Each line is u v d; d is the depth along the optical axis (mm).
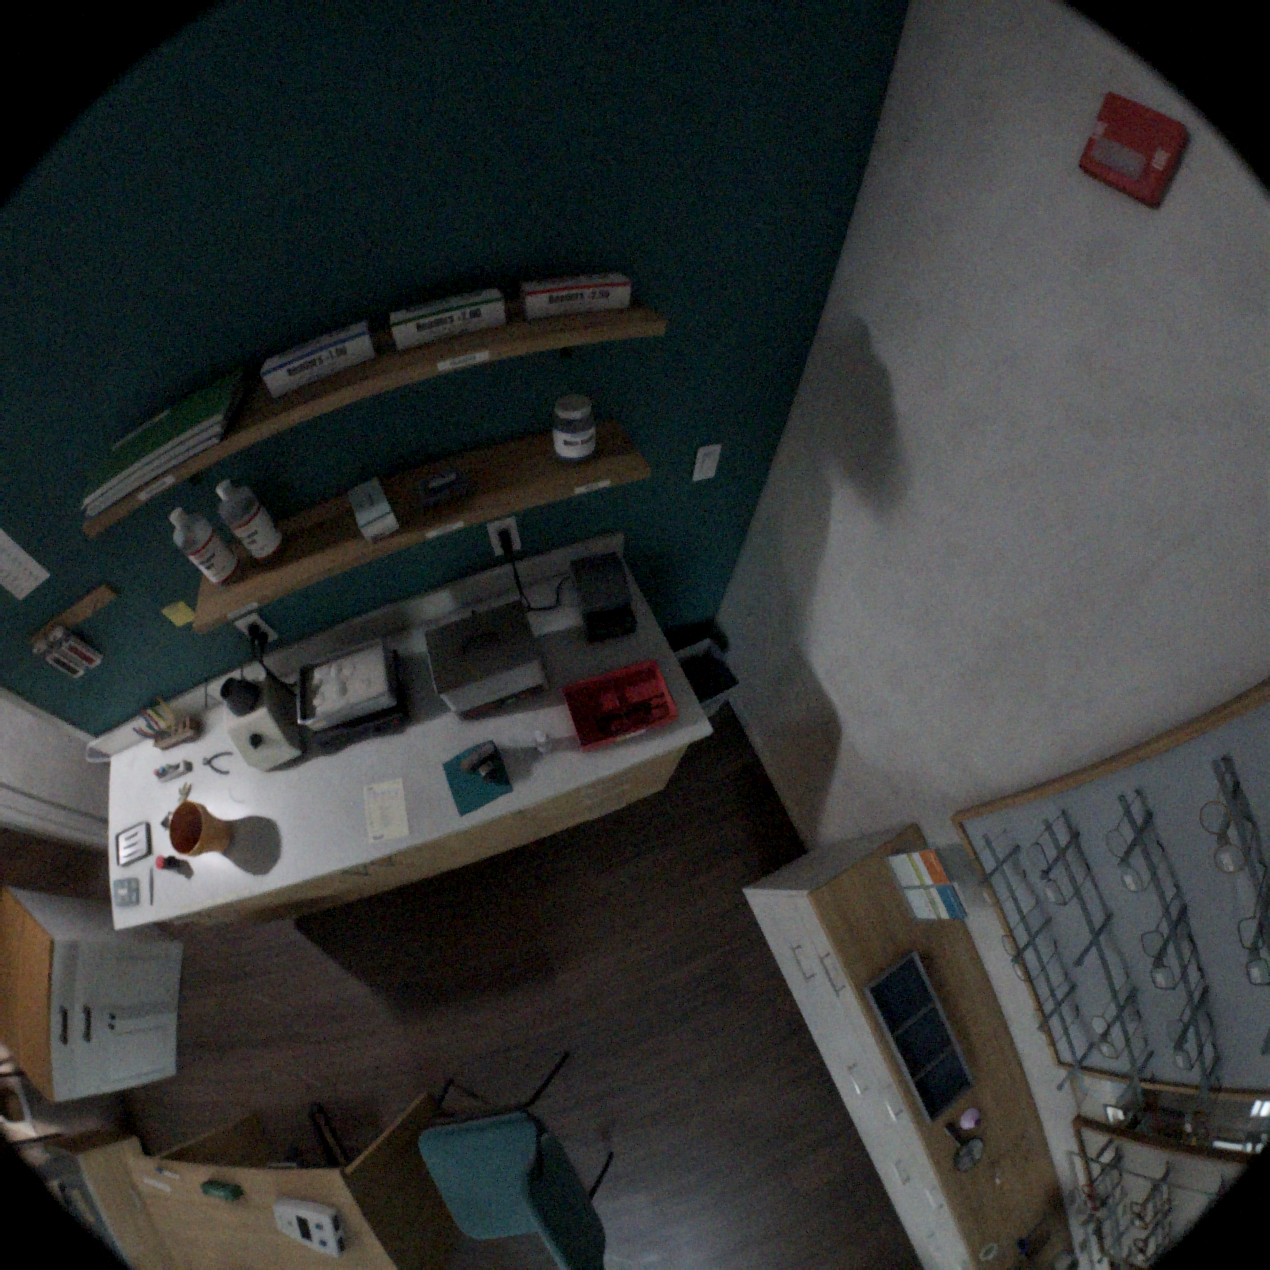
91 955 763
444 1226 715
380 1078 1211
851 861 1107
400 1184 728
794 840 1817
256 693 858
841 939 944
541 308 520
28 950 528
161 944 1156
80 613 525
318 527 699
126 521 494
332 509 721
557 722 1050
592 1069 1337
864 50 256
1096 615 505
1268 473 180
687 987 1517
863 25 210
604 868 1729
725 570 1642
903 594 928
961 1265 444
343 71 174
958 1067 749
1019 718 708
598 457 806
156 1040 926
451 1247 653
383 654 971
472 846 1308
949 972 889
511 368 692
